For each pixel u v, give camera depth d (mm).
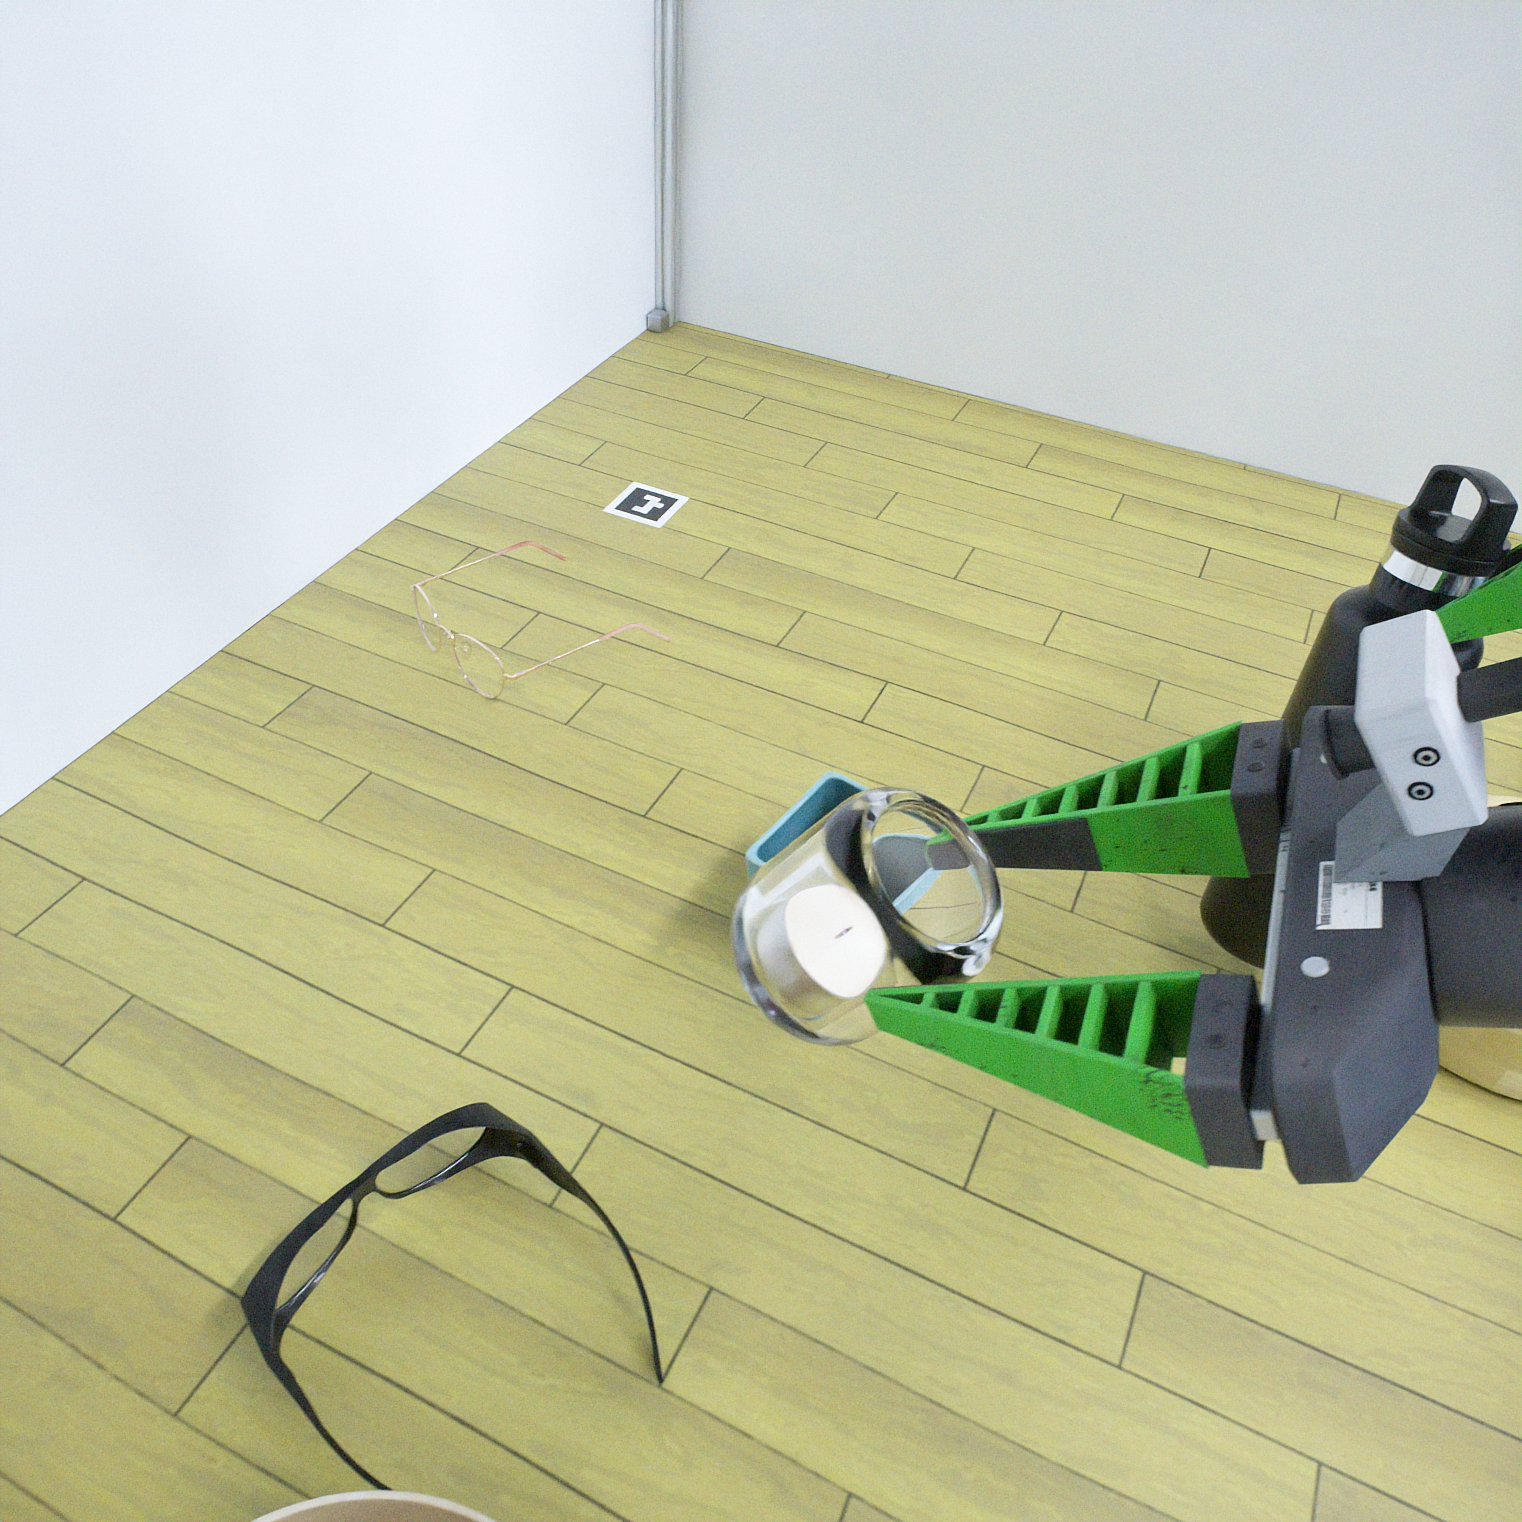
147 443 812
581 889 779
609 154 1190
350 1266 600
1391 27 960
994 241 1187
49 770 826
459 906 765
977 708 923
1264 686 956
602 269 1246
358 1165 638
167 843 792
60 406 745
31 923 741
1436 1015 303
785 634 979
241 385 868
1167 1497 541
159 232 768
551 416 1218
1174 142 1071
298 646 942
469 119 993
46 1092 660
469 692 912
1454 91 967
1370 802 311
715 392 1269
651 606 998
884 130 1171
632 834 815
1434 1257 626
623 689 921
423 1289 593
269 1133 649
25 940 732
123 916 748
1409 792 275
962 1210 634
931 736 898
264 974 722
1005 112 1116
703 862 800
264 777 839
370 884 774
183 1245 604
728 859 802
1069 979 330
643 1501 531
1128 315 1173
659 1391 564
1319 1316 602
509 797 835
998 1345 585
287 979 720
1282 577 1067
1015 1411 564
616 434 1197
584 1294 595
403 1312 585
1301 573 1073
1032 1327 592
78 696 828
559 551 1049
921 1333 588
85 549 795
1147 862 383
